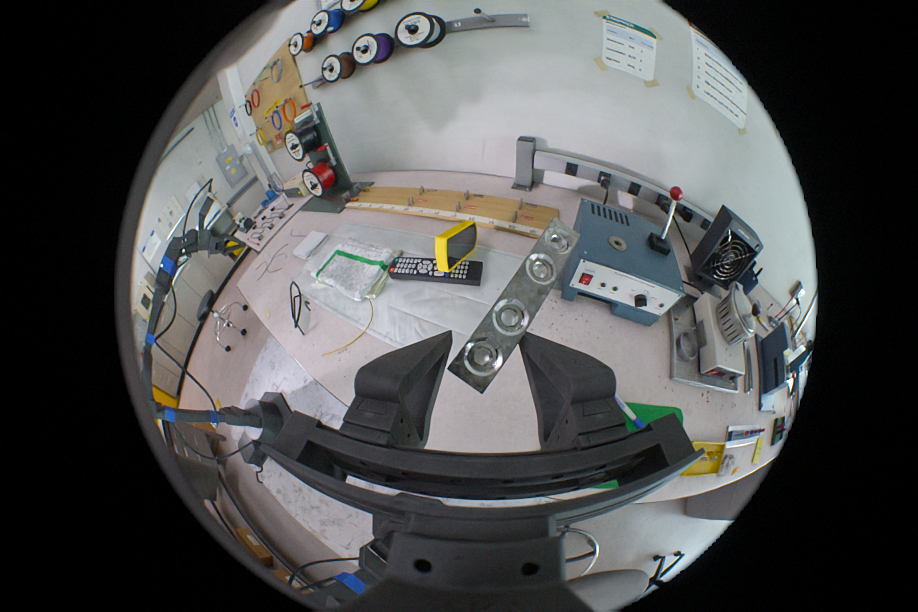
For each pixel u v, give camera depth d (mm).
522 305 129
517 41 264
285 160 925
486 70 367
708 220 301
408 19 198
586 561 333
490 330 124
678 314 309
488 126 520
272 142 777
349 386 314
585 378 64
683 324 294
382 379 70
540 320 353
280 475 289
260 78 332
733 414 141
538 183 608
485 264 432
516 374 307
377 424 59
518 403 282
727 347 190
